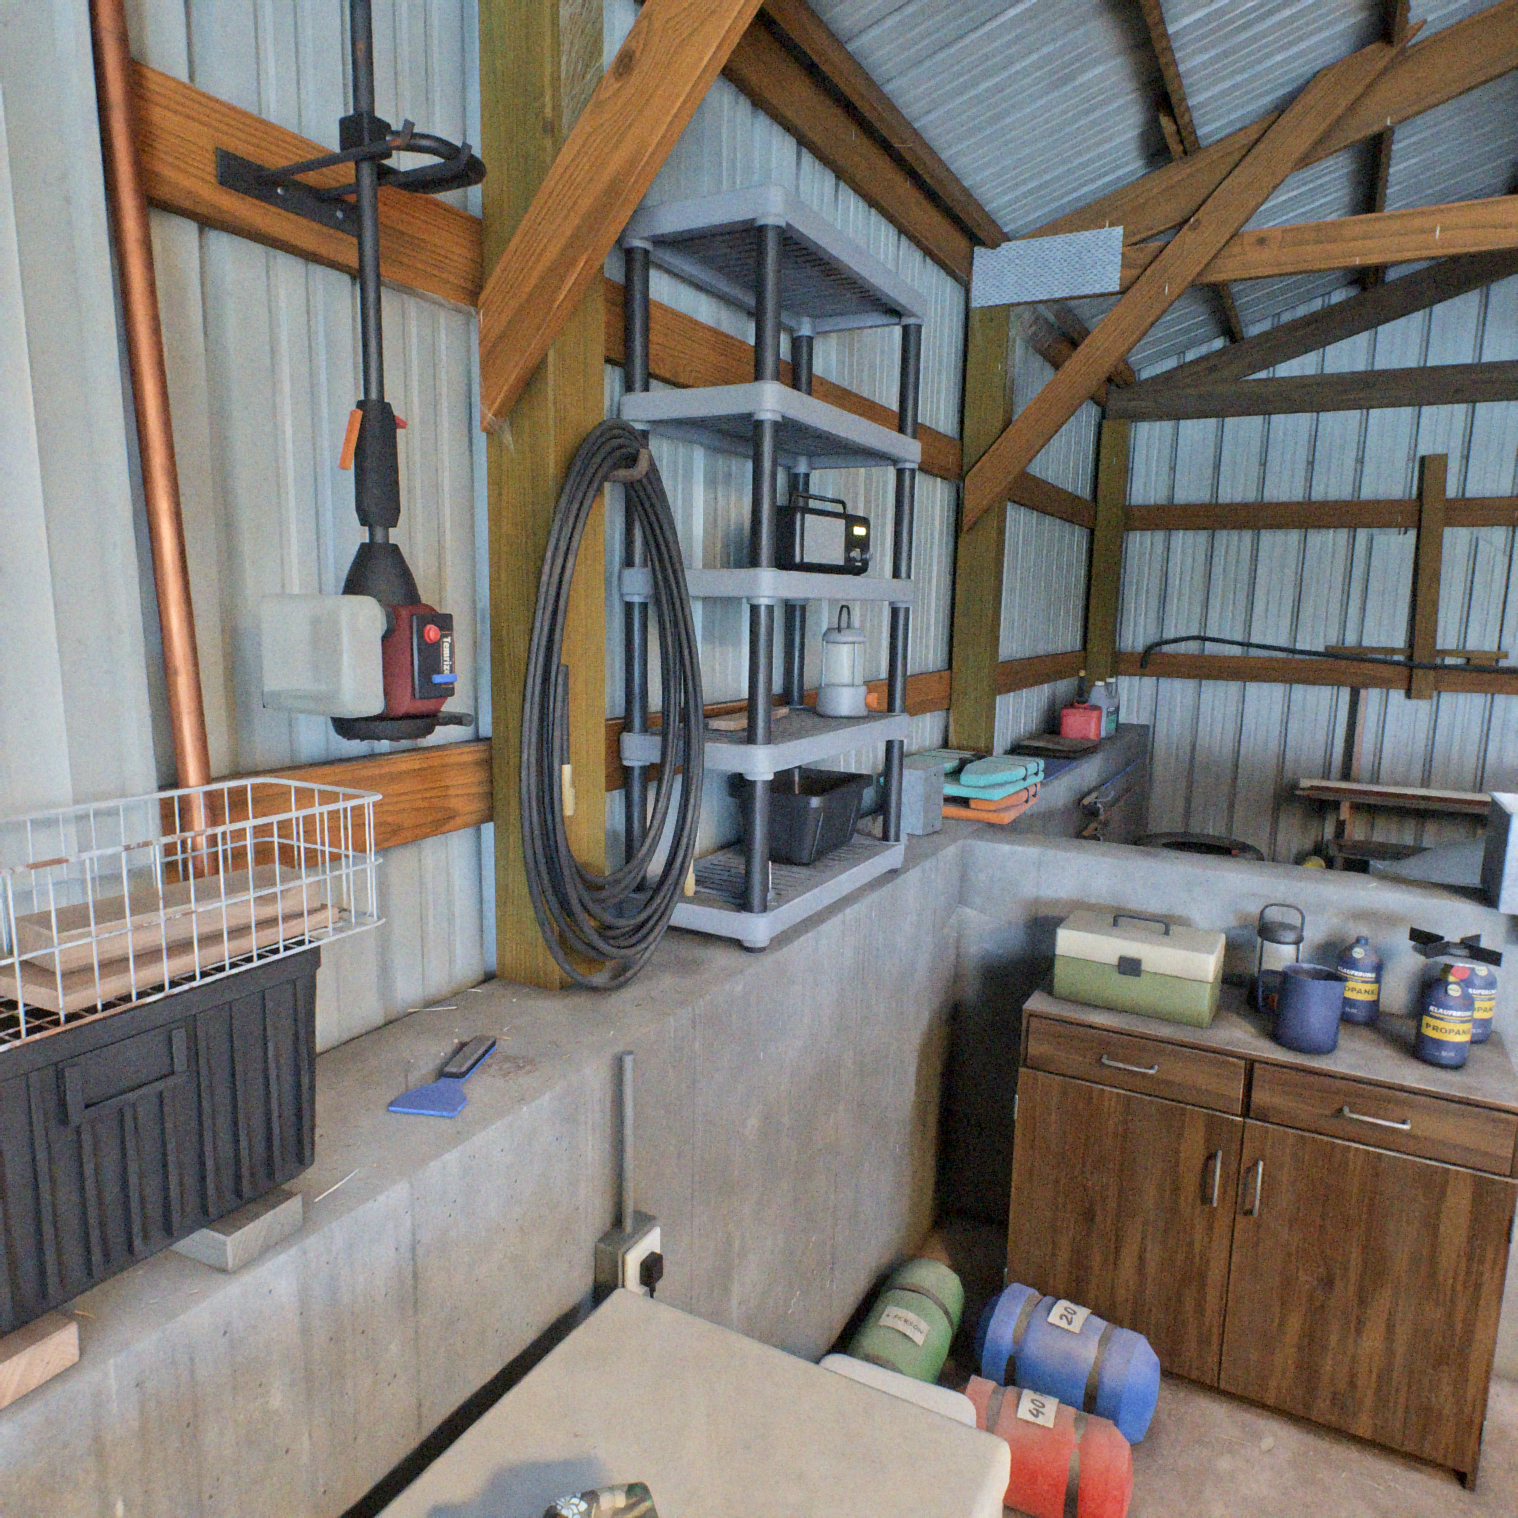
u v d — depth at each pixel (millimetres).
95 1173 913
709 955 1953
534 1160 1392
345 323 1478
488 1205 1318
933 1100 2963
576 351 1649
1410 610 5385
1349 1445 2297
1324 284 5267
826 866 2334
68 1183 894
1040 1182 2526
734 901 2047
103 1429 902
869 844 2563
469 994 1737
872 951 2428
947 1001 2994
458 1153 1262
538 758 1538
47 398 1086
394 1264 1185
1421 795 5223
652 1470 1160
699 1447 1193
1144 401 5787
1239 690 5831
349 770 1509
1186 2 2682
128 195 1120
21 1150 856
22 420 1067
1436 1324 2156
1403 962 2497
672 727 1873
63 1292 902
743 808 2334
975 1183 3099
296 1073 1089
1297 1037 2274
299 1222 1086
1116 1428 2109
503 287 1576
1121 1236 2448
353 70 1215
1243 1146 2292
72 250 1099
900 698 2510
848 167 2748
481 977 1877
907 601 2456
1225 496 5729
